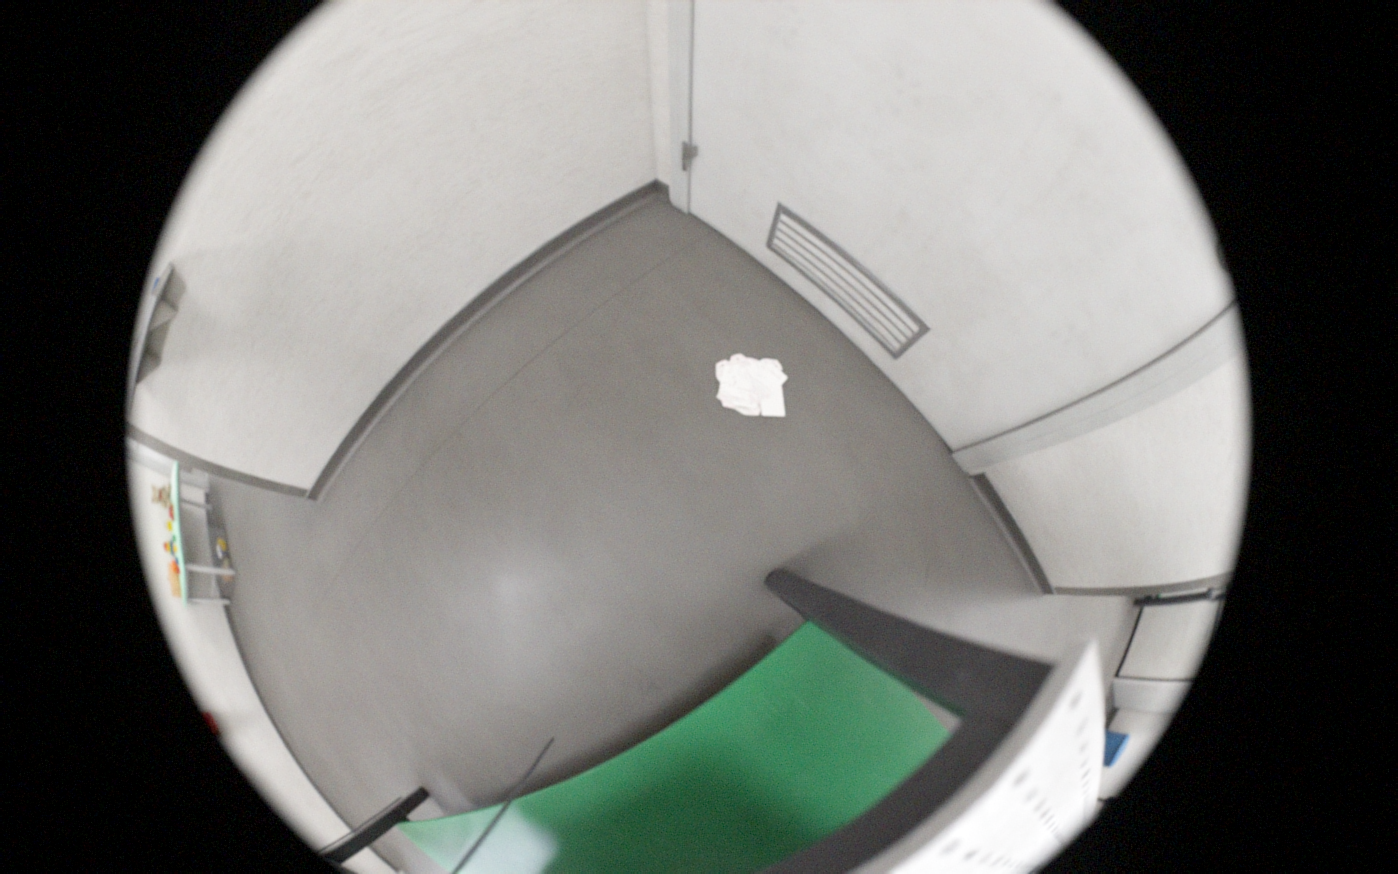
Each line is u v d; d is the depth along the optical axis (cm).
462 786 51.4
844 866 6.1
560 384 86.2
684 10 36.1
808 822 36.4
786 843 34.4
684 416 84.2
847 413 85.0
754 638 70.3
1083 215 19.4
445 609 69.5
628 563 74.9
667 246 98.9
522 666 66.8
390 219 48.4
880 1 16.2
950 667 16.1
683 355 88.6
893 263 61.3
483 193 63.1
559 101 54.7
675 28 42.2
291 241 29.1
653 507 78.4
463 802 48.7
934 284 56.1
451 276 74.9
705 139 71.8
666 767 42.2
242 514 68.1
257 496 72.0
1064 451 46.1
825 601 42.4
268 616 56.6
